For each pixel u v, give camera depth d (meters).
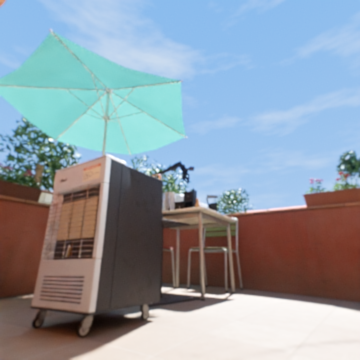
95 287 1.041
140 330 1.103
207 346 0.907
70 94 3.137
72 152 7.403
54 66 2.517
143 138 3.796
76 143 3.867
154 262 1.356
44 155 7.611
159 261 1.391
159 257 1.396
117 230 1.177
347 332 1.250
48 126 3.465
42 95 3.018
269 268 2.942
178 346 0.900
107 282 1.091
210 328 1.150
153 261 1.351
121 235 1.192
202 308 1.645
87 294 1.036
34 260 2.689
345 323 1.449
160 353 0.833
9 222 2.560
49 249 1.245
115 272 1.133
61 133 3.725
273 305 1.896
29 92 2.937
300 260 2.787
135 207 1.298
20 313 1.591
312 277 2.695
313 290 2.668
